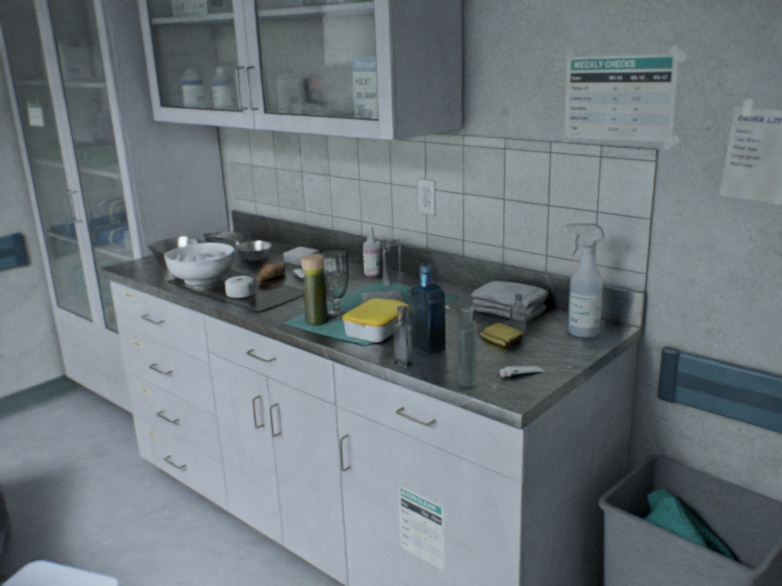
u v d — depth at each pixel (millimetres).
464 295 2275
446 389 1679
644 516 2044
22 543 2625
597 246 2017
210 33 2385
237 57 2328
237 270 2605
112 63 2633
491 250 2261
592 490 1972
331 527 2192
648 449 2093
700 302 1874
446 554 1876
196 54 2465
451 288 2342
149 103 2771
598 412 1897
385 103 1963
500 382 1700
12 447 3262
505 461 1653
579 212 2025
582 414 1820
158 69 2638
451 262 2360
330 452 2091
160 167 2858
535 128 2052
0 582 2437
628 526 1799
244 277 2351
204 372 2442
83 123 2894
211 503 2816
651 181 1866
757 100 1659
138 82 2721
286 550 2541
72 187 3096
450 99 2136
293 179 2789
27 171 3355
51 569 1928
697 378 1910
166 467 2838
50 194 3275
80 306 3391
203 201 3039
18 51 3099
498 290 2097
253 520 2496
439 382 1711
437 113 2103
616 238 1973
